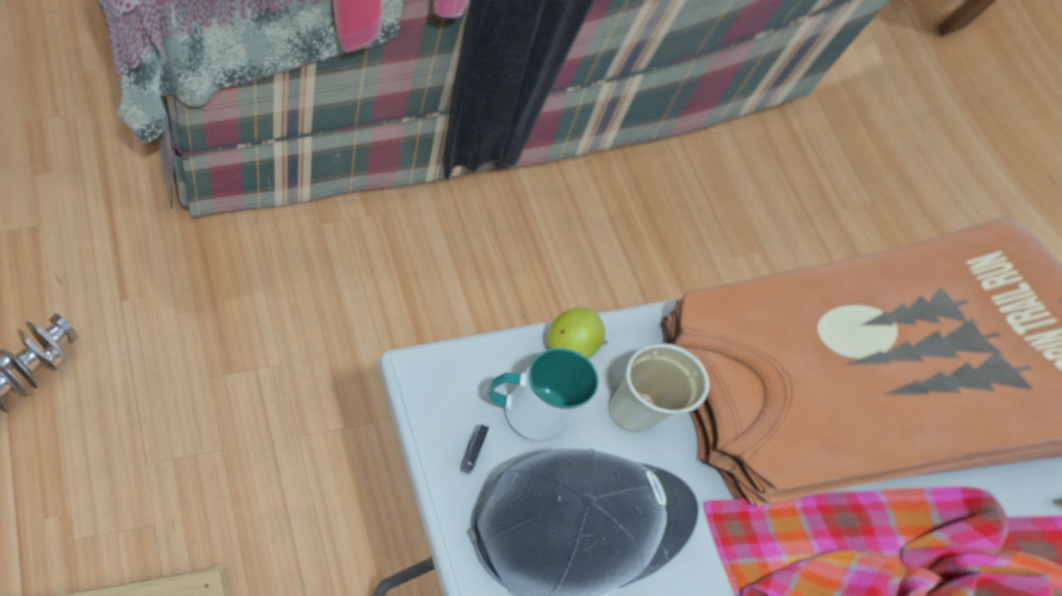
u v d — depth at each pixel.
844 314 0.937
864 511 0.907
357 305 1.896
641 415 0.904
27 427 1.785
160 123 1.662
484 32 1.641
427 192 2.016
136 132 1.676
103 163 2.060
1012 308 0.931
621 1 1.694
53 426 1.786
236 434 1.775
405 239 1.964
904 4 2.144
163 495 1.722
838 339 0.924
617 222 1.974
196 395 1.812
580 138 1.979
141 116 1.637
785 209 1.973
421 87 1.765
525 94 1.741
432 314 1.884
